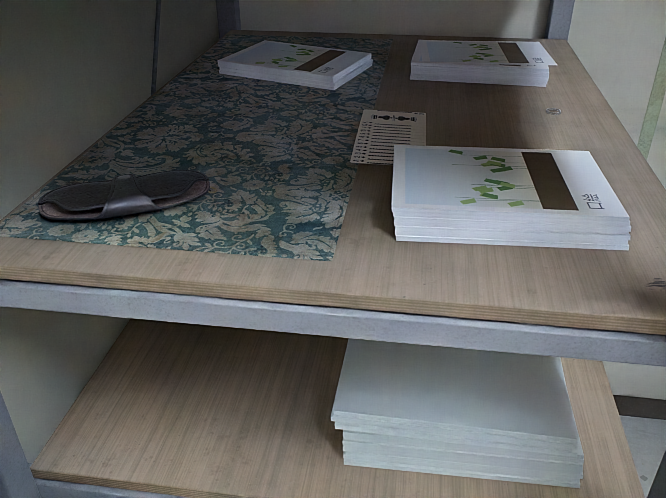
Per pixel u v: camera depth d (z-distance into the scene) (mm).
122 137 826
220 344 907
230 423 780
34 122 747
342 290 535
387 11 1330
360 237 609
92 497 725
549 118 880
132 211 628
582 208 587
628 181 710
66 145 818
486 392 735
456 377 757
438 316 533
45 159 774
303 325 548
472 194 612
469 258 576
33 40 734
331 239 604
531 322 519
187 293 556
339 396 731
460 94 970
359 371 766
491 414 706
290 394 822
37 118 752
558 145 798
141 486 710
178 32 1154
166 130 846
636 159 761
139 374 855
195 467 724
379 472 717
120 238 608
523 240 593
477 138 820
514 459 694
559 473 697
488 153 696
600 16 1276
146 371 860
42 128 763
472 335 527
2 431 656
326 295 535
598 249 588
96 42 873
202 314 558
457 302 521
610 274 553
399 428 709
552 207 589
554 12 1238
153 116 892
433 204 595
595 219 576
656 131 1378
